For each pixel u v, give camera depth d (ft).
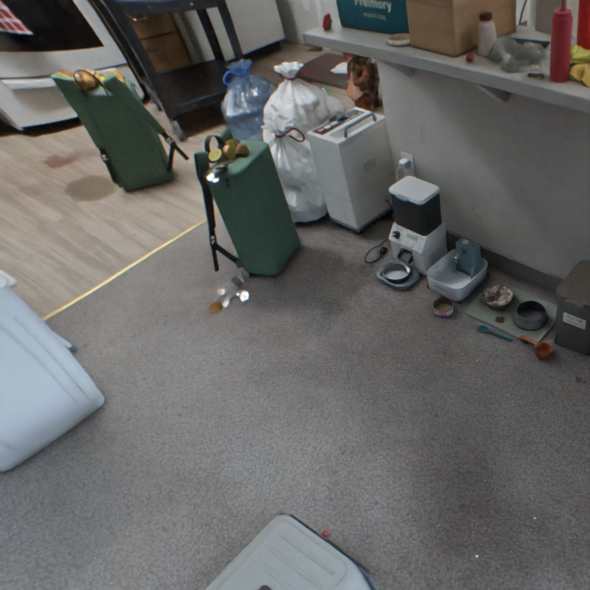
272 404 6.307
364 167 7.785
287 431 6.056
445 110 6.583
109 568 5.059
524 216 6.929
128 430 6.110
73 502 5.521
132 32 9.371
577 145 5.828
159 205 9.188
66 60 10.787
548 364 6.617
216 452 5.897
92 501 5.526
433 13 4.914
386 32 5.623
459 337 6.953
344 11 5.702
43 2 11.522
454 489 5.537
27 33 10.277
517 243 7.311
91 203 9.338
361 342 6.928
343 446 5.909
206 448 5.933
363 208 8.141
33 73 10.571
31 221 8.974
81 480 5.691
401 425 6.071
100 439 6.035
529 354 6.733
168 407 6.313
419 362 6.685
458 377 6.513
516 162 6.459
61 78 8.115
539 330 6.988
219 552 5.163
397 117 7.132
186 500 5.526
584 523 5.274
